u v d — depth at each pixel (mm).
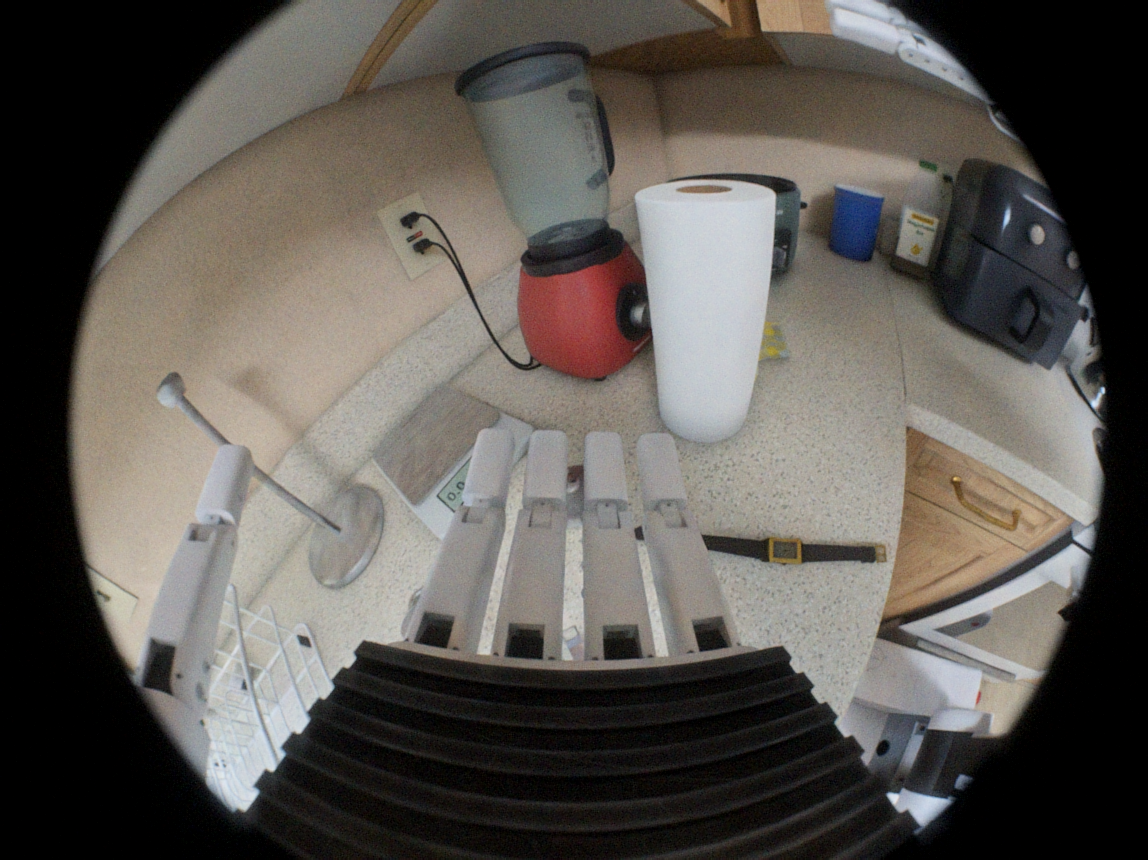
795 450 279
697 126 607
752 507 256
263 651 225
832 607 181
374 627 246
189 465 199
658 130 654
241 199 163
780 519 242
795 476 263
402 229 343
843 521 221
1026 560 186
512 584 68
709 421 286
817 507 237
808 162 510
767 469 275
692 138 644
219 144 93
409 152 297
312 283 282
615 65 418
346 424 371
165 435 165
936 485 311
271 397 284
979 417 219
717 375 243
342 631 245
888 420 266
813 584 198
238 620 138
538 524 91
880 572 182
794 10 140
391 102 235
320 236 265
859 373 318
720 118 554
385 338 395
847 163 445
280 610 266
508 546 285
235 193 153
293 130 167
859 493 231
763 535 237
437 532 290
